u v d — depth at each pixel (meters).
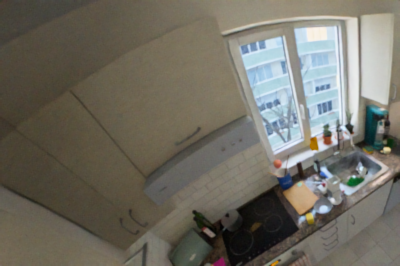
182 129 0.512
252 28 0.648
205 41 0.348
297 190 1.384
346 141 1.663
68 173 0.206
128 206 0.474
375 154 1.627
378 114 1.382
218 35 0.361
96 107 0.208
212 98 0.521
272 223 1.225
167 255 0.957
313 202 1.292
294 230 1.174
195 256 0.997
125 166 0.393
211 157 0.594
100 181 0.323
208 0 0.343
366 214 1.711
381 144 1.644
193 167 0.563
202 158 0.569
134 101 0.303
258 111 1.073
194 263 0.989
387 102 1.167
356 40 0.954
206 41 0.351
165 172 0.483
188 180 0.577
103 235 0.405
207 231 1.087
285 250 1.104
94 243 0.354
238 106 0.618
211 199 1.136
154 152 0.471
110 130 0.282
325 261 1.920
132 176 0.437
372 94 1.237
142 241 0.735
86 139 0.223
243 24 0.531
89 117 0.203
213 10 0.392
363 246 1.991
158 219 0.638
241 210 1.329
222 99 0.552
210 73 0.448
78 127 0.186
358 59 1.081
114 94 0.235
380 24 0.735
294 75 1.034
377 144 1.642
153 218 0.612
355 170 1.747
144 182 0.496
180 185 0.561
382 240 2.011
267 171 1.328
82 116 0.184
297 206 1.282
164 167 0.511
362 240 2.041
